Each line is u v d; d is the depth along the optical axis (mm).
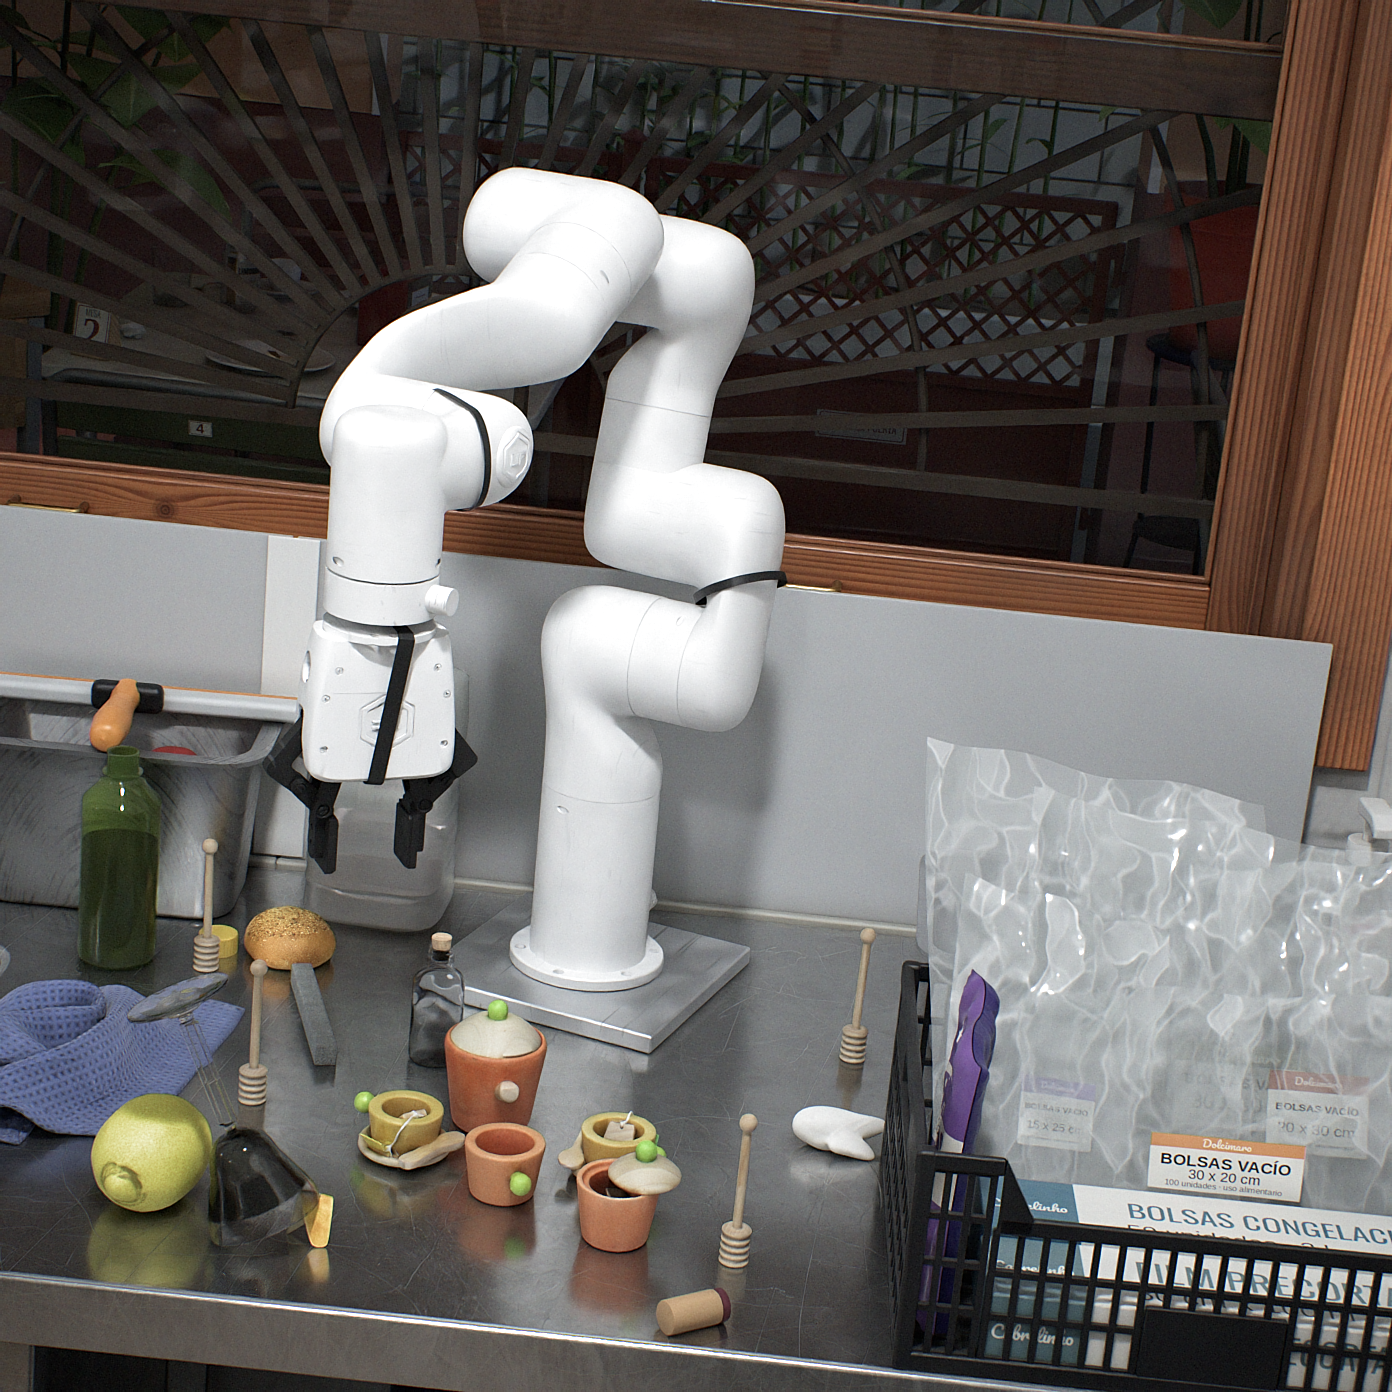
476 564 2576
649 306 2306
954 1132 1958
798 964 2565
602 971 2449
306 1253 2038
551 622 2388
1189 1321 1948
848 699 2594
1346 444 2520
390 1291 2001
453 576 2580
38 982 2274
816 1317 2019
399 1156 2161
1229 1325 1947
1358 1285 2008
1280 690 2570
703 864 2649
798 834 2635
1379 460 2523
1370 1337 1948
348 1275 2015
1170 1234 1930
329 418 2044
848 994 2516
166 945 2485
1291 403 2573
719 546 2328
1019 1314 1957
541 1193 2146
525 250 2158
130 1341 1988
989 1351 1966
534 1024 2406
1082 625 2562
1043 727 2592
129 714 2491
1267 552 2614
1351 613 2565
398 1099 2188
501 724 2619
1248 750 2588
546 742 2426
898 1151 2089
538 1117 2255
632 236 2186
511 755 2627
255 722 2597
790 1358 1968
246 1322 1978
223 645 2611
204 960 2440
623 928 2445
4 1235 2025
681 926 2618
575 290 2127
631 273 2182
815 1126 2236
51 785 2490
